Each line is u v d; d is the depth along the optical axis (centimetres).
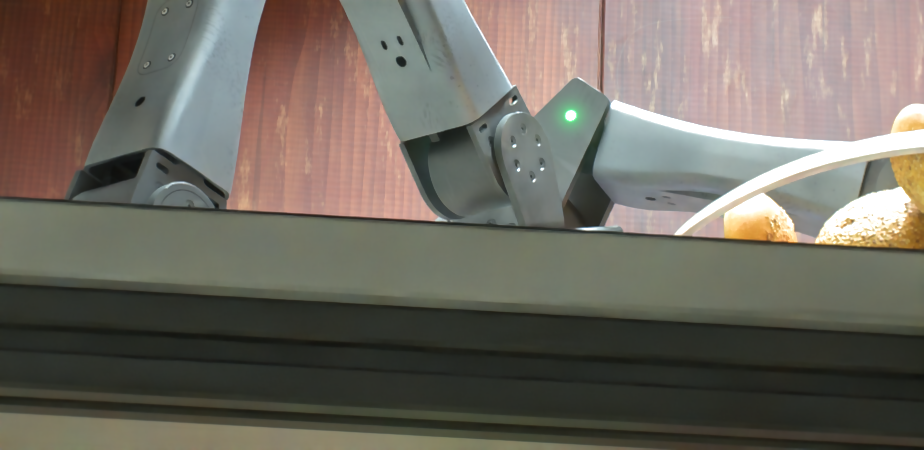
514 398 87.1
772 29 339.6
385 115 333.0
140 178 131.0
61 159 329.1
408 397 86.9
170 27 139.1
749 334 88.4
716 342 88.2
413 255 87.7
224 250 87.4
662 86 336.0
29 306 87.4
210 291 87.6
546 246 88.1
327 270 87.4
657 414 87.2
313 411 87.6
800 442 89.3
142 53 139.3
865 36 339.7
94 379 86.6
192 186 132.6
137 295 87.7
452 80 152.5
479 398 87.0
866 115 335.6
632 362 88.5
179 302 87.7
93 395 86.9
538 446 104.2
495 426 88.9
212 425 103.3
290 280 87.1
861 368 88.2
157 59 137.9
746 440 89.2
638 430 88.1
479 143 153.1
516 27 338.2
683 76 336.6
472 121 153.0
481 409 86.9
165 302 87.7
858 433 87.4
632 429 88.0
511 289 87.5
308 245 87.6
